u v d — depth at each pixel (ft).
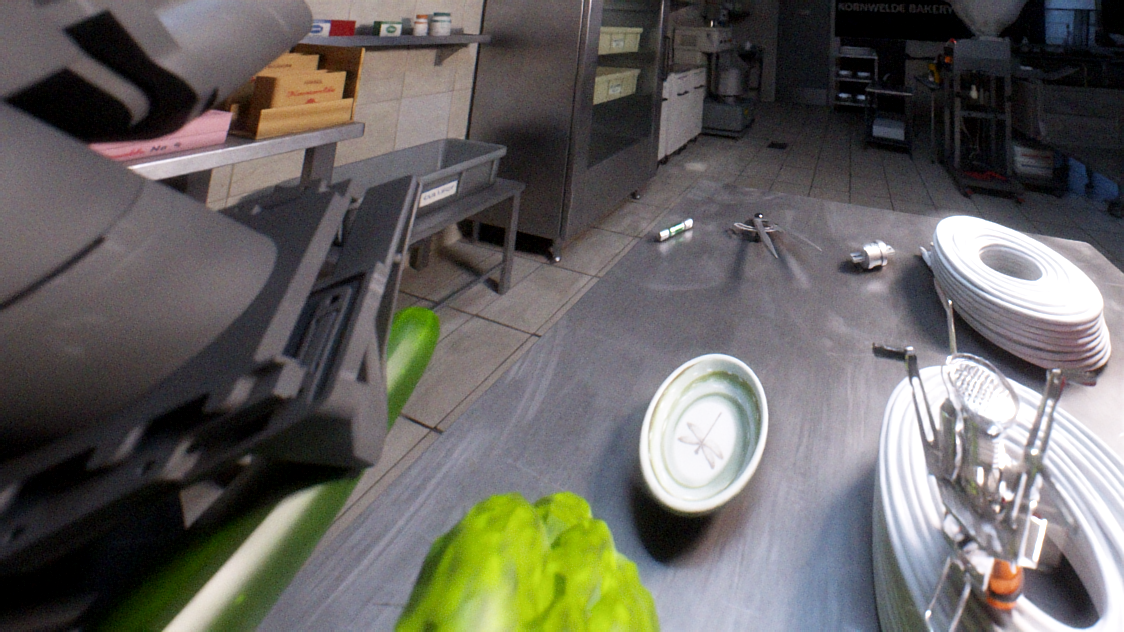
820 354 1.046
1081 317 1.034
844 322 1.165
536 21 5.589
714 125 11.178
